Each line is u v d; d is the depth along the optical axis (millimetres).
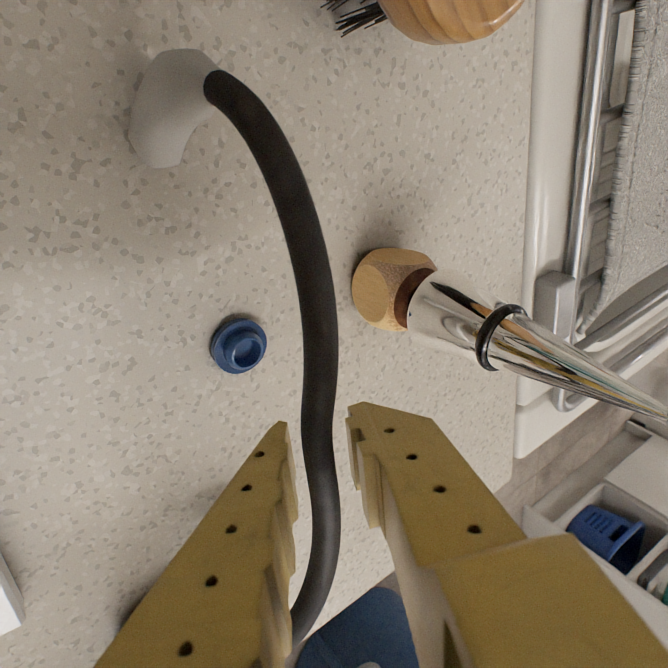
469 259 223
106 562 177
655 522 2413
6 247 125
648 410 118
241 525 82
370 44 158
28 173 122
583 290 271
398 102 172
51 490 156
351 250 185
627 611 50
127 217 138
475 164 203
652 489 2495
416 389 237
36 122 119
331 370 88
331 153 165
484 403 275
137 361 155
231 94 85
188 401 171
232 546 78
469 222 214
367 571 273
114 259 140
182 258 151
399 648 1775
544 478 2560
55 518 160
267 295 172
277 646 77
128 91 127
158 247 146
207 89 90
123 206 136
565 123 224
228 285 163
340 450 223
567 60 210
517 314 145
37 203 125
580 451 2688
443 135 188
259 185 156
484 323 145
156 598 70
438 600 58
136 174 135
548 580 54
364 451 95
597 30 203
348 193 175
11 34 111
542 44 202
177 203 144
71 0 114
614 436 2880
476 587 55
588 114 219
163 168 138
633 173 245
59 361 142
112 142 129
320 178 166
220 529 82
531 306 266
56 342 140
